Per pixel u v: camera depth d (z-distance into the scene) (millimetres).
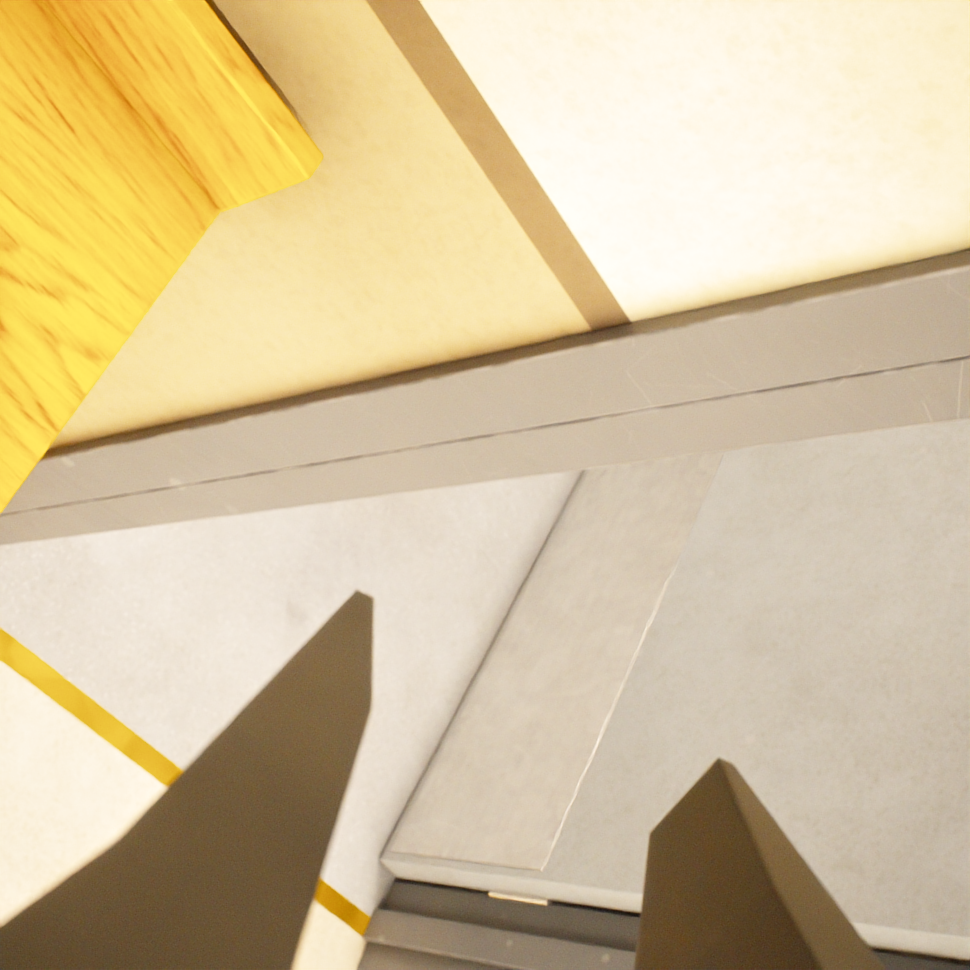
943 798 1407
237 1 509
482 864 1704
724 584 1870
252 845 61
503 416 639
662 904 98
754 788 1557
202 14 486
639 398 589
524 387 614
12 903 1395
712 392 567
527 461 662
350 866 1785
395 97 518
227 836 61
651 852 103
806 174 472
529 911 1668
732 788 96
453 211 556
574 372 592
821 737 1561
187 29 482
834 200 476
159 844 58
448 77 499
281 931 57
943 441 1851
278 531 1744
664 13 442
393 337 642
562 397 610
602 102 481
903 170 455
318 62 518
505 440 655
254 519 1713
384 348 652
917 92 429
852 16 417
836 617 1700
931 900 1323
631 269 543
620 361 574
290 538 1759
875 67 428
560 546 2166
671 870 99
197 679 1615
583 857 1619
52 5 499
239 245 631
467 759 1879
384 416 679
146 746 1547
